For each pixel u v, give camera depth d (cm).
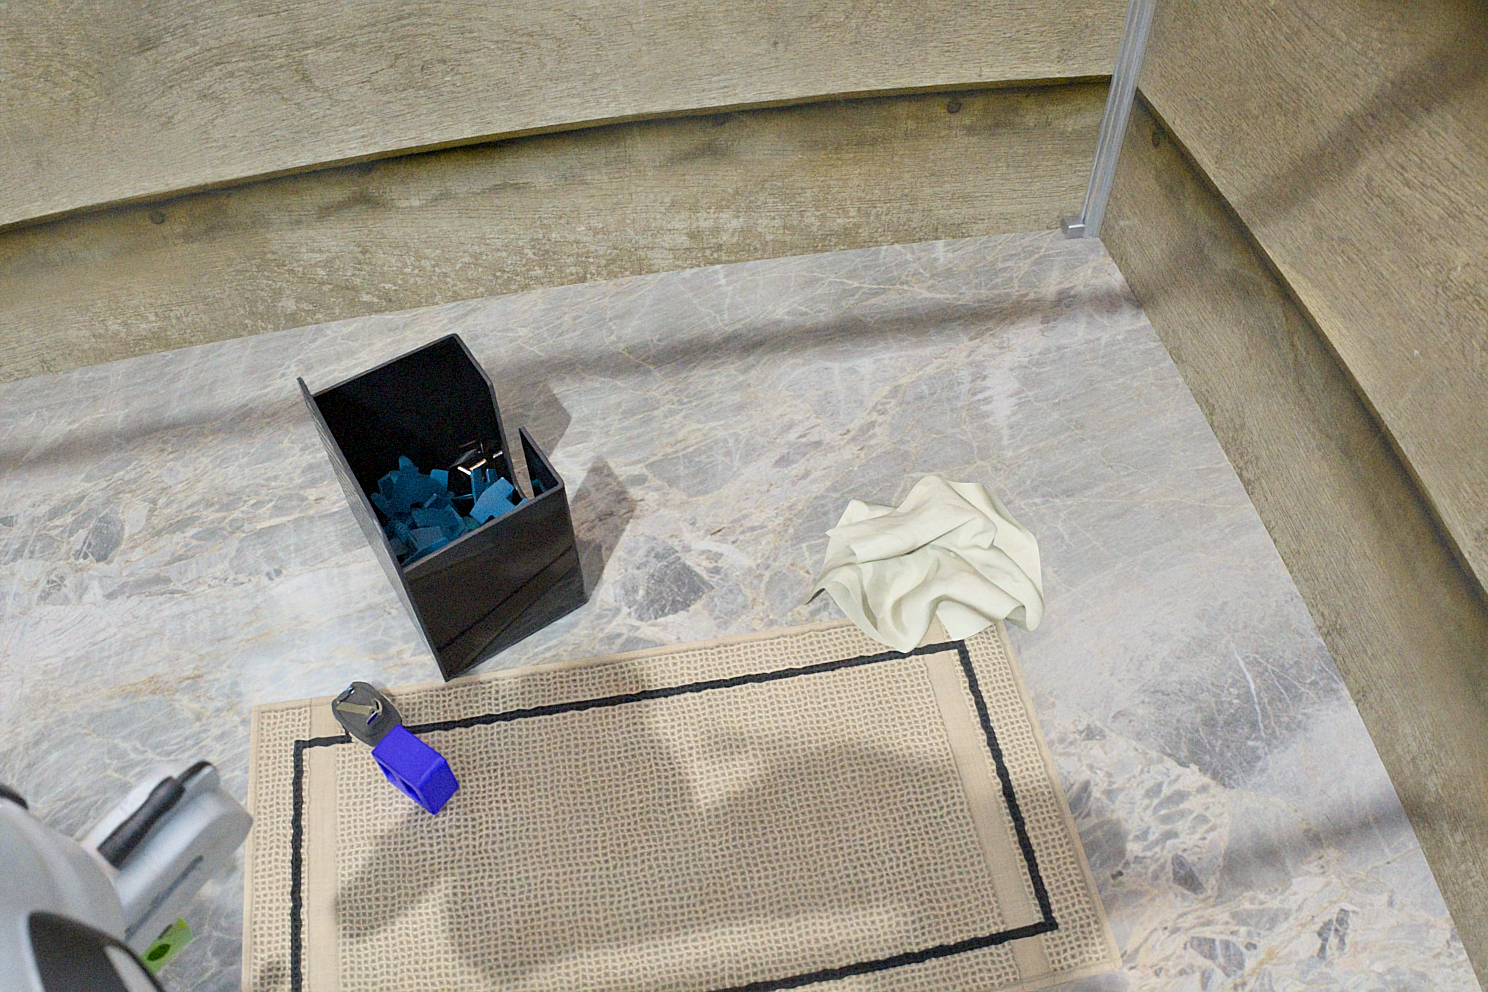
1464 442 67.1
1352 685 83.7
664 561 93.2
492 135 98.9
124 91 86.6
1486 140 59.8
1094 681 85.7
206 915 73.9
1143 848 77.0
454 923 74.0
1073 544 93.8
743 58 97.4
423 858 77.0
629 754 82.2
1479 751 68.4
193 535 95.1
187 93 88.4
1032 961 72.0
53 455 101.3
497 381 106.1
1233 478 98.2
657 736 83.1
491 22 90.0
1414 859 75.1
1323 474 84.6
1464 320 65.2
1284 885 74.6
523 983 71.5
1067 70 103.6
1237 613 89.2
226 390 106.2
